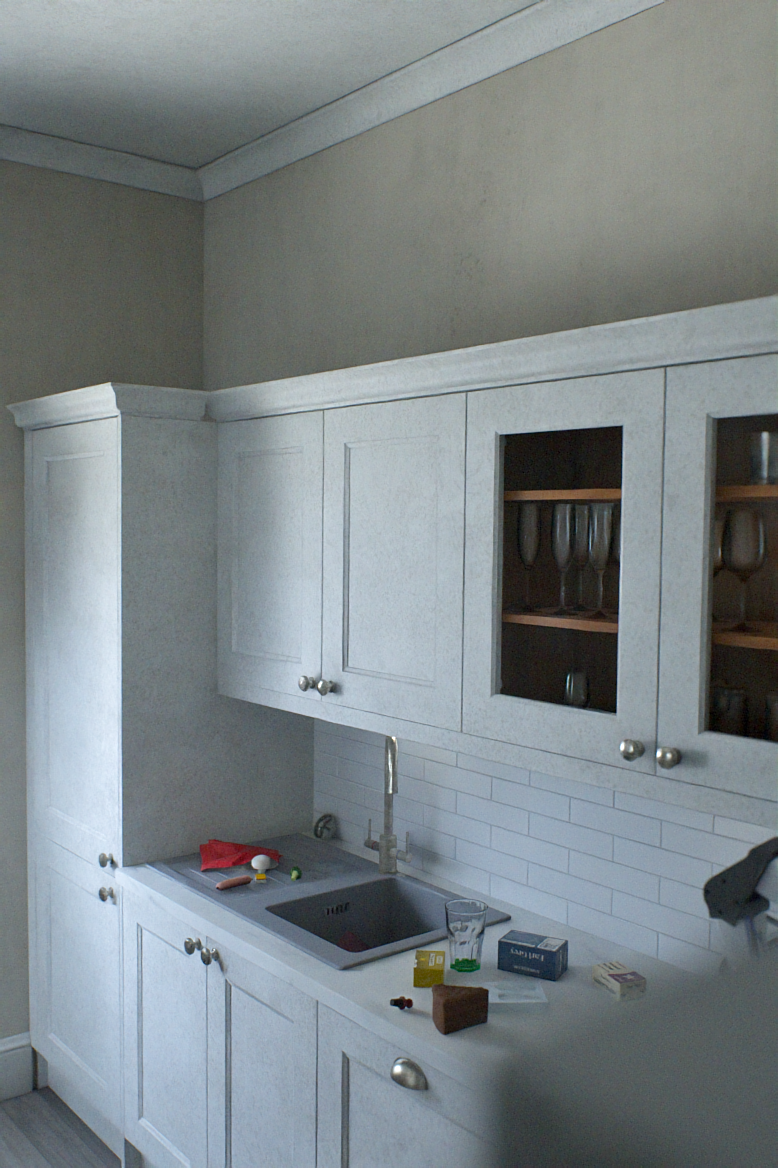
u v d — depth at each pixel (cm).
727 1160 18.1
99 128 330.7
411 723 247.7
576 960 237.0
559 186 254.6
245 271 360.5
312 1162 230.7
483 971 230.7
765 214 213.8
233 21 259.0
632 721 199.0
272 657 291.1
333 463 267.3
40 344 346.4
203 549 308.7
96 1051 316.7
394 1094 210.0
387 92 295.7
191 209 377.0
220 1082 259.8
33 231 343.1
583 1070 20.8
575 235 251.3
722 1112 18.8
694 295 227.0
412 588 247.0
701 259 225.4
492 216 271.8
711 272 223.7
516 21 254.5
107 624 300.7
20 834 350.2
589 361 201.1
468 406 230.1
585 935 251.7
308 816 336.1
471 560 230.6
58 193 347.4
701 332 182.0
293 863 302.0
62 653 327.4
